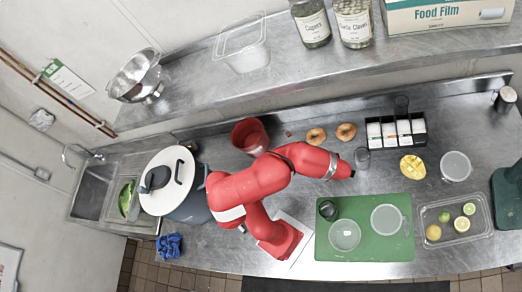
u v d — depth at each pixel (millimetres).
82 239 1945
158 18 817
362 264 812
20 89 1241
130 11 790
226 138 1412
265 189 555
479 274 1124
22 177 1549
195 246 1158
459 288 1153
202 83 800
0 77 1136
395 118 919
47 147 1785
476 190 726
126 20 825
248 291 1775
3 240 1310
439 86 901
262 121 1291
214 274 1970
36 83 1143
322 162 579
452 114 898
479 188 723
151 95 864
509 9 372
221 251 1087
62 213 1822
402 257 750
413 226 782
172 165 1084
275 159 587
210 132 1442
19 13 756
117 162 1834
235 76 741
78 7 764
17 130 1551
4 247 1297
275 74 668
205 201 1107
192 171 1030
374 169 963
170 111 806
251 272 980
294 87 643
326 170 586
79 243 1909
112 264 2171
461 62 796
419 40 512
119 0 748
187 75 869
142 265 2335
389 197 873
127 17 813
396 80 953
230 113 1302
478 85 843
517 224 575
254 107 1237
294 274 903
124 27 854
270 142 1264
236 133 1251
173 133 1497
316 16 561
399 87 973
